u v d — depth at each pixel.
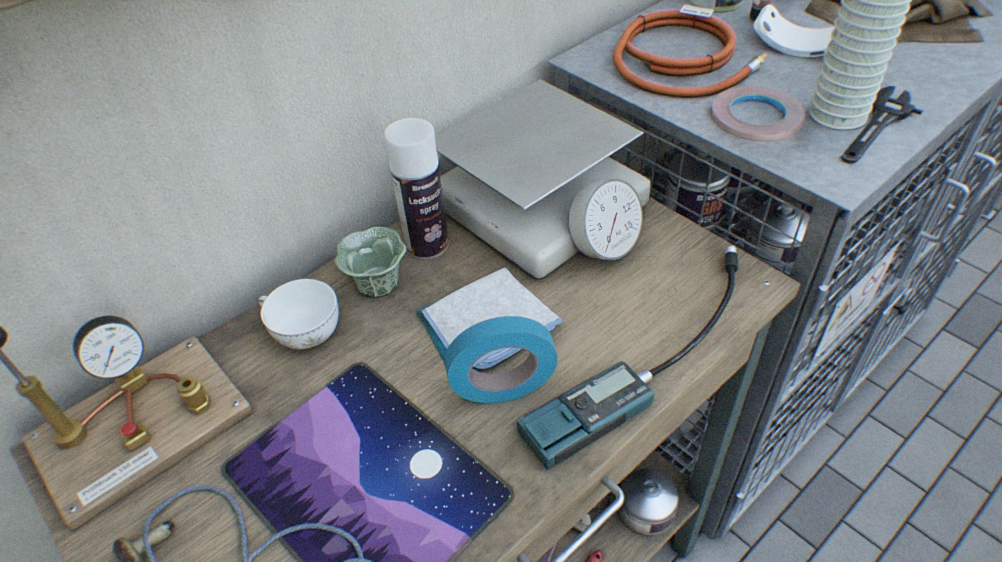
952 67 1.102
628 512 1.343
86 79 0.733
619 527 1.378
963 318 2.012
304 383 0.904
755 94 1.058
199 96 0.824
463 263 1.039
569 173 0.971
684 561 1.577
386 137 0.921
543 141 1.024
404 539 0.754
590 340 0.931
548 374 0.849
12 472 0.912
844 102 0.976
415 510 0.776
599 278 1.006
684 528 1.502
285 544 0.756
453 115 1.120
